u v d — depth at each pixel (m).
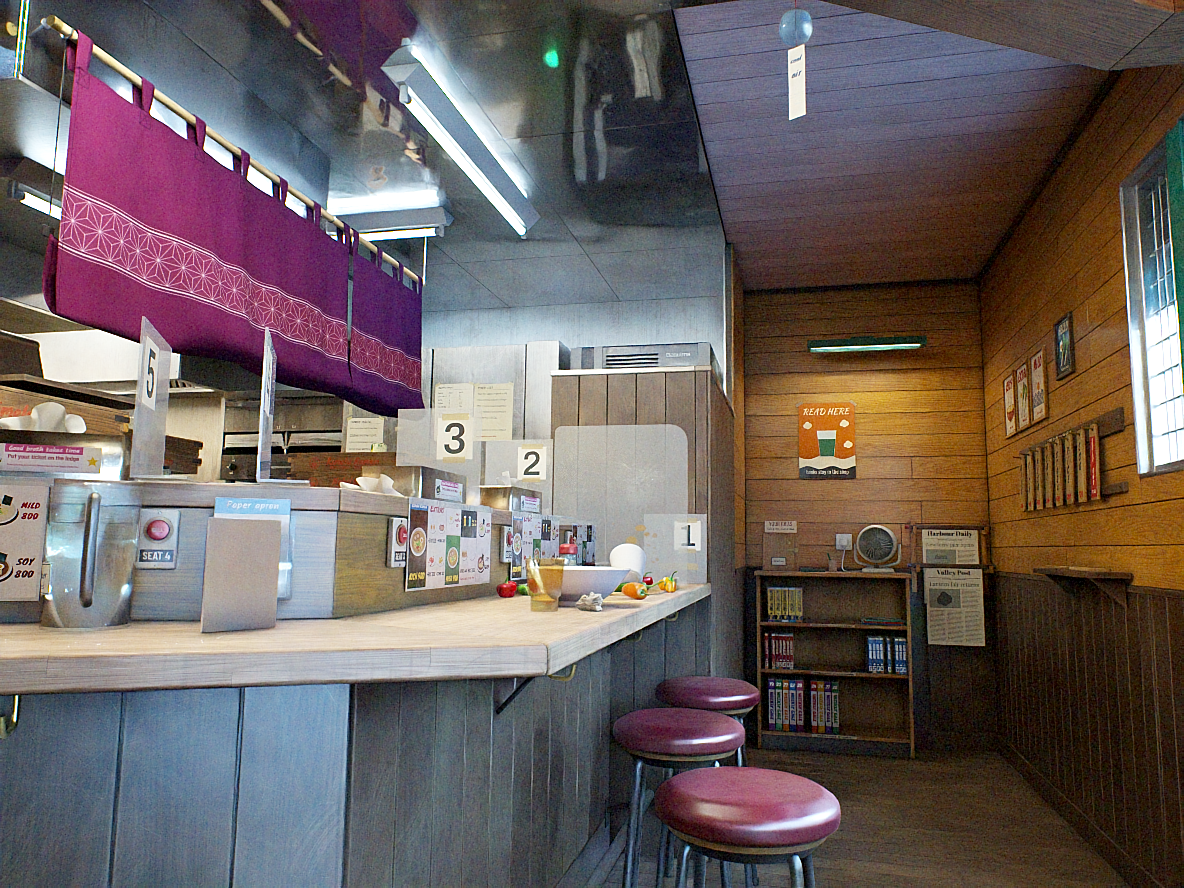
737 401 4.322
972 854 2.891
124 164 2.155
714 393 3.116
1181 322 2.216
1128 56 2.000
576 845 2.458
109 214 2.095
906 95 2.809
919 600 4.547
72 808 1.122
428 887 1.484
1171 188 2.262
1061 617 3.295
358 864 1.252
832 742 4.329
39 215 2.782
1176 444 2.395
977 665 4.444
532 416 4.336
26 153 2.336
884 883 2.629
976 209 3.735
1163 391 2.507
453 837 1.594
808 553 4.708
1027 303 3.709
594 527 2.966
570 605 1.643
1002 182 3.459
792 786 1.464
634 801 1.931
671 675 2.888
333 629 1.143
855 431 4.728
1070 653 3.192
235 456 4.958
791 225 3.948
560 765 2.307
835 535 4.686
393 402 3.536
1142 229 2.573
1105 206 2.769
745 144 3.164
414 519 1.576
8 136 2.239
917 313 4.727
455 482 1.847
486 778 1.765
